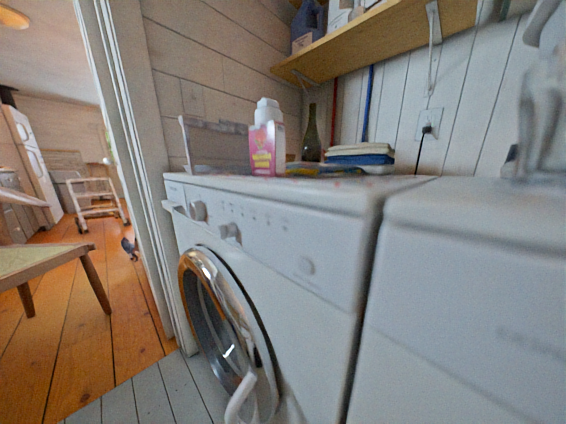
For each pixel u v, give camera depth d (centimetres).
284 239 21.7
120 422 59.9
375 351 16.4
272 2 77.4
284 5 81.9
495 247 9.6
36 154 245.1
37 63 247.0
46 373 73.9
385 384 16.4
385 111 74.9
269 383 29.6
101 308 109.2
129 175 65.9
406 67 67.1
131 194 67.4
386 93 73.3
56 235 223.2
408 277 12.8
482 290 10.1
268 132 29.7
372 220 15.0
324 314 20.1
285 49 87.3
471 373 11.3
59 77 286.1
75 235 224.4
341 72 79.1
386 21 51.3
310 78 84.7
